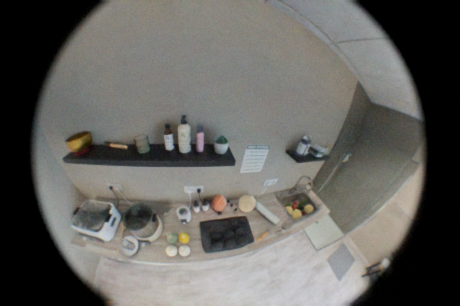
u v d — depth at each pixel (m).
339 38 0.339
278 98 0.661
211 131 0.684
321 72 0.599
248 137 0.771
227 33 0.395
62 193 0.377
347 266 0.728
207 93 0.558
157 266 0.830
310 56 0.521
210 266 0.997
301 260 1.045
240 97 0.611
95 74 0.294
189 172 0.811
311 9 0.237
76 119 0.350
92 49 0.213
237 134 0.738
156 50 0.363
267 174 1.048
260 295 0.677
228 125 0.690
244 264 1.060
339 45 0.402
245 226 0.839
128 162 0.441
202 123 0.643
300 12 0.291
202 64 0.467
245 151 0.826
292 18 0.360
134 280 0.564
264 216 0.951
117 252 0.392
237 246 0.673
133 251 0.455
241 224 0.852
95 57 0.246
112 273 0.500
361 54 0.338
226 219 0.881
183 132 0.522
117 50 0.285
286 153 0.960
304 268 0.924
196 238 0.695
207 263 1.028
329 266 0.845
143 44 0.322
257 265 1.047
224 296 0.667
